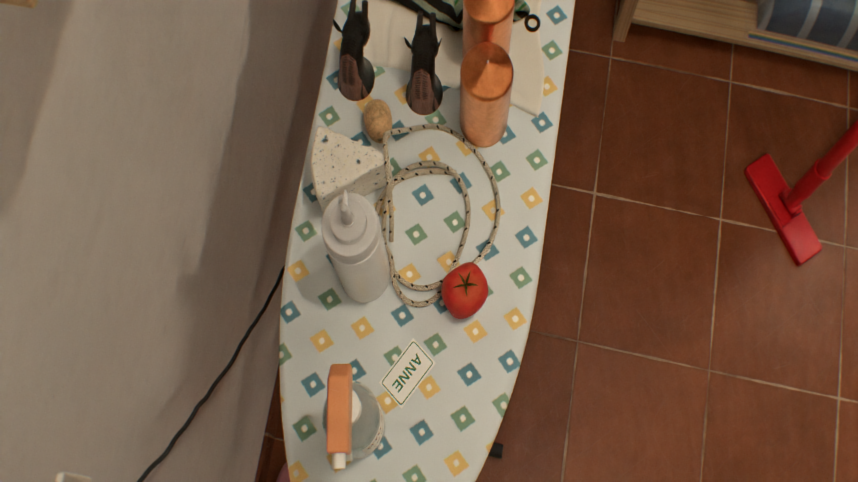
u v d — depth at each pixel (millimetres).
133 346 1096
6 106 734
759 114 2148
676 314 2014
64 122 843
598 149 2123
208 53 1212
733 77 2174
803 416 1951
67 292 899
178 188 1173
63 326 900
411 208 1131
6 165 748
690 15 2108
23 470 848
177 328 1246
